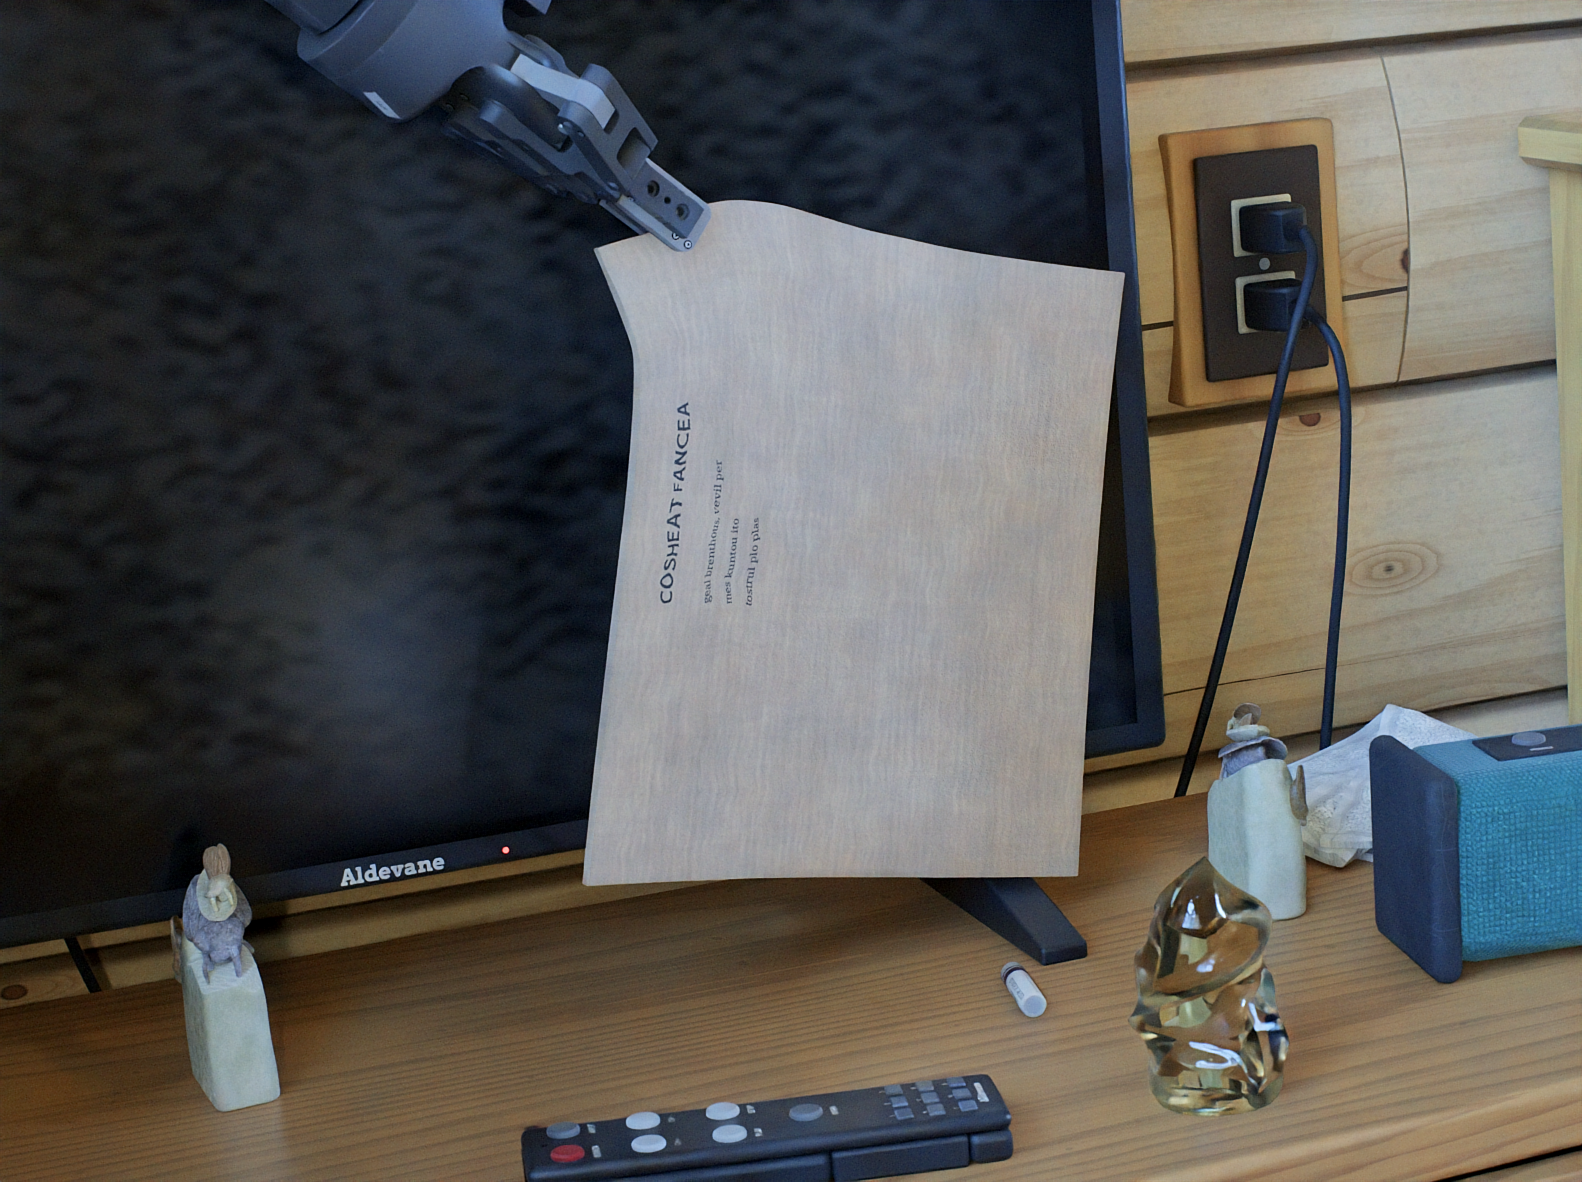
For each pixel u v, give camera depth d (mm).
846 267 1445
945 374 1484
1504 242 1805
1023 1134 1302
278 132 1404
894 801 1489
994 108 1506
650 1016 1468
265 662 1440
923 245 1470
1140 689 1579
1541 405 1845
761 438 1420
